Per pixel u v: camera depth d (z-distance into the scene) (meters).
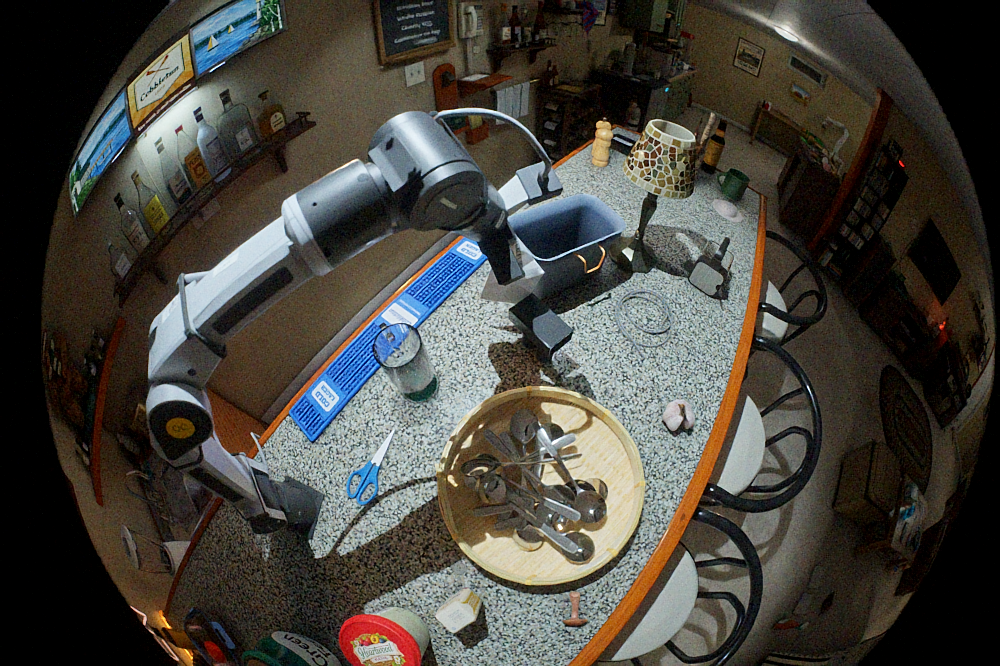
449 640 0.324
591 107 2.262
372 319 0.626
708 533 1.238
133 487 0.430
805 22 0.745
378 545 0.405
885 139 0.993
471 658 0.307
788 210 2.511
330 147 1.103
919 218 1.051
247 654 0.132
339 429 0.506
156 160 0.430
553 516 0.420
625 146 1.028
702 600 1.033
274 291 0.165
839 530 1.051
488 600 0.369
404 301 0.643
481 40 1.338
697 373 0.576
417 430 0.515
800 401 1.601
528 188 0.298
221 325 0.146
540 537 0.409
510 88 1.698
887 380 1.617
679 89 3.137
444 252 0.726
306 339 1.540
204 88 0.449
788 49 2.433
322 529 0.406
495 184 2.325
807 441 0.574
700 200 0.898
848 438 1.406
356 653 0.223
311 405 0.517
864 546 0.819
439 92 1.375
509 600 0.370
